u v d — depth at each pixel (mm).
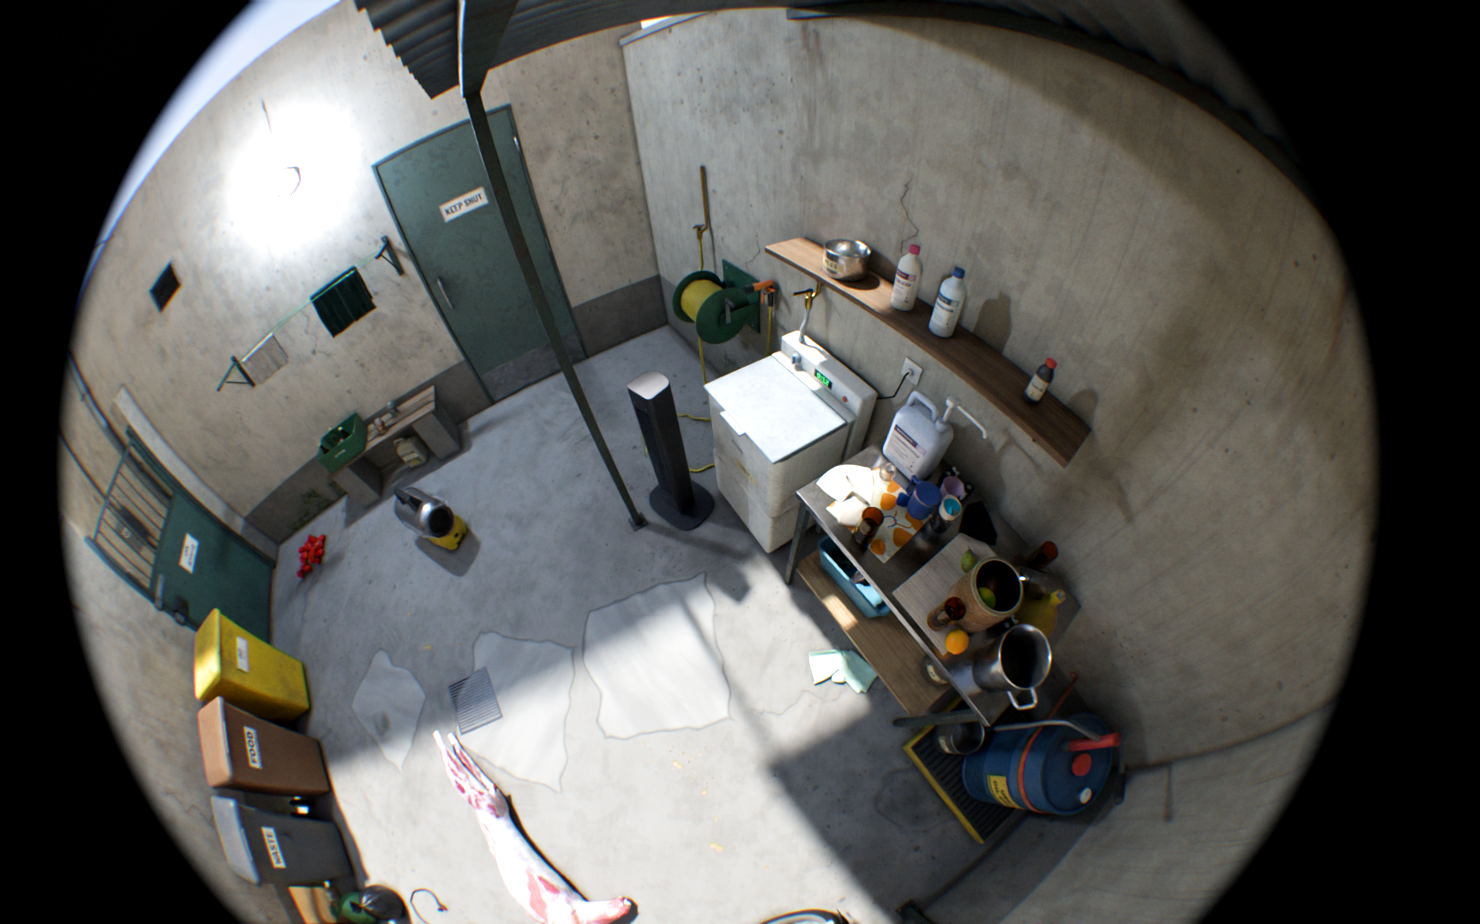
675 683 1683
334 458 1989
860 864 1093
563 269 2501
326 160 1019
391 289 1851
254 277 1093
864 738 1458
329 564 2099
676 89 1433
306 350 1656
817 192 1202
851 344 1506
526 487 2407
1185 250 328
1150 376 539
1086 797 630
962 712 938
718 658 1744
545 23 353
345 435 2172
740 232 1746
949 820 1145
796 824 1254
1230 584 392
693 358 3033
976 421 962
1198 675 475
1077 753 760
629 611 1905
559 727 1557
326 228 1300
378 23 84
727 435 1678
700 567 2028
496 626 1866
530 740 1510
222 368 1186
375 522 2311
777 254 1303
